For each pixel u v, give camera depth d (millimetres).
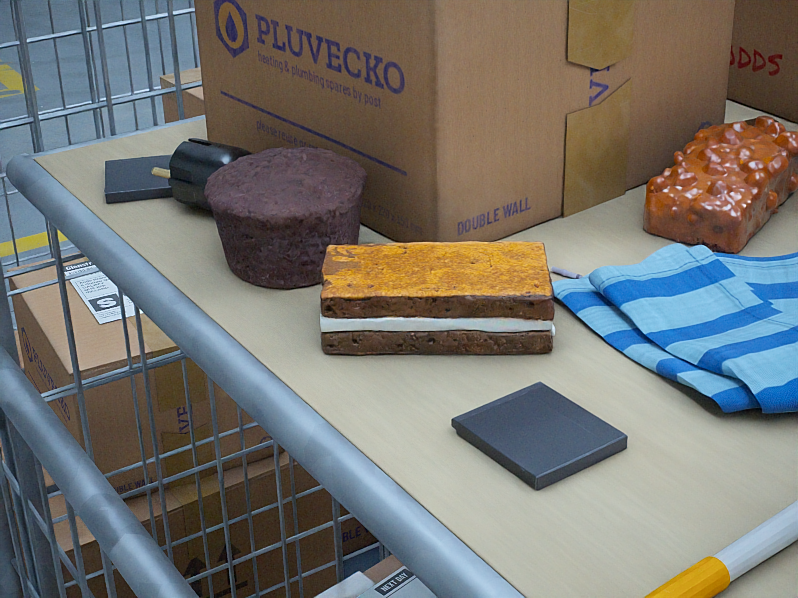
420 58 618
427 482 496
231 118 776
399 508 483
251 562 1401
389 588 1021
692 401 540
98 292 1382
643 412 534
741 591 436
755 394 518
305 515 1421
